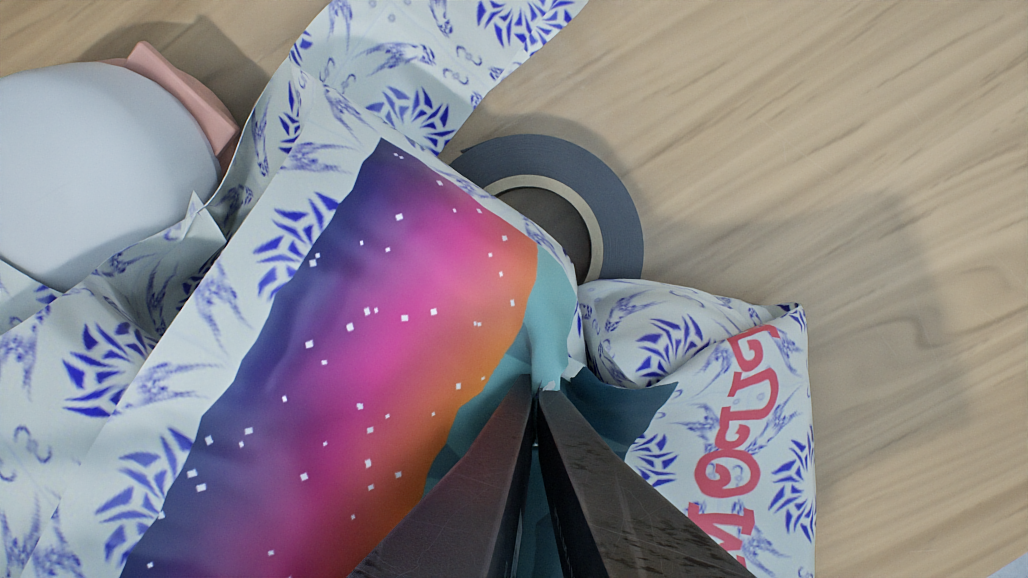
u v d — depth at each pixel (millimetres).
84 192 181
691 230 240
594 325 201
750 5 233
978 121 231
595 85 238
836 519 245
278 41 243
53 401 147
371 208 171
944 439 240
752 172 237
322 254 166
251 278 159
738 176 237
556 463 159
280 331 161
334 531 161
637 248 222
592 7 236
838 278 238
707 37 234
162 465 149
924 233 235
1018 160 232
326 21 222
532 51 236
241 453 155
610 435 197
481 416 187
